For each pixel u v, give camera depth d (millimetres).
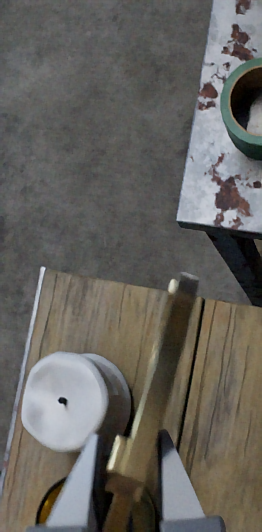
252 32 818
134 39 1657
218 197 793
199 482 545
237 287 1474
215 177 798
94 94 1660
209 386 557
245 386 549
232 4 833
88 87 1668
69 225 1614
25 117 1704
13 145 1699
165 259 1532
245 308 561
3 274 1641
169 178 1564
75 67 1689
